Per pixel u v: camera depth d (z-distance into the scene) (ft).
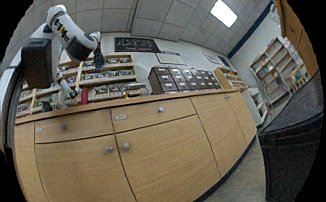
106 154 1.505
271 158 0.655
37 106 1.972
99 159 1.416
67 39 0.574
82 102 1.859
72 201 0.758
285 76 5.037
